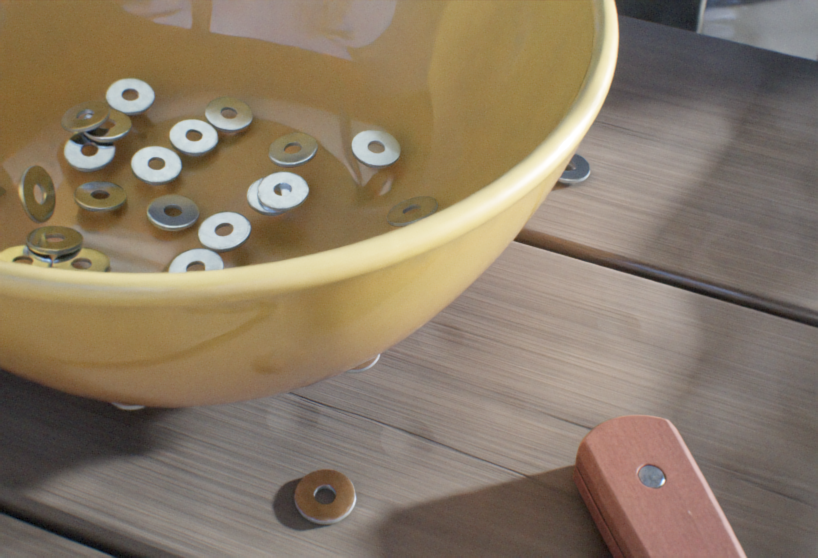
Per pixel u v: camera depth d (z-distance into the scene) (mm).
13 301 266
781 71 528
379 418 372
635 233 443
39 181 397
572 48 372
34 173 395
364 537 340
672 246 438
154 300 262
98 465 355
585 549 340
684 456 343
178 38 471
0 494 347
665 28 551
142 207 418
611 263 434
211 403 327
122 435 363
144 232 408
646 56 532
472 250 299
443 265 294
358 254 272
